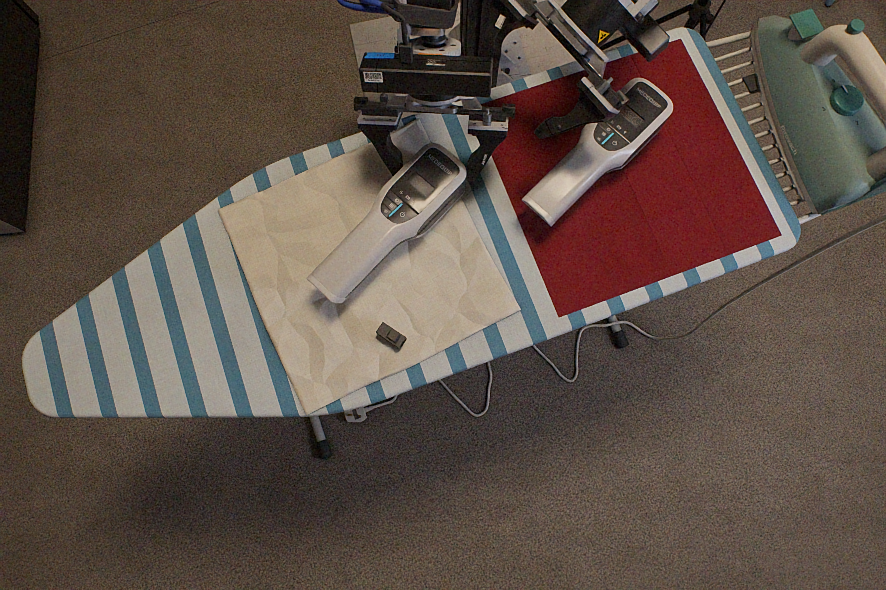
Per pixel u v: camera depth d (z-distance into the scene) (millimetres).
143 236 1651
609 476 1504
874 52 651
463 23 1020
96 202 1675
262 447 1527
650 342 1576
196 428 1539
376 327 718
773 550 1462
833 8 1788
